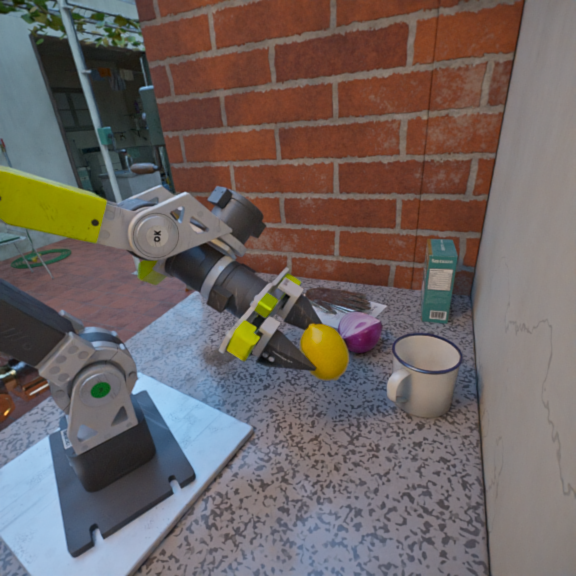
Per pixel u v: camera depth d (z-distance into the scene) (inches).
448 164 25.88
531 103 15.31
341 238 31.91
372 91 25.78
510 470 11.24
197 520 14.05
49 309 13.51
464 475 14.88
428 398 17.06
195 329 27.20
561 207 9.62
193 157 34.45
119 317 99.44
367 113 26.56
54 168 171.01
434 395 16.93
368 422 17.80
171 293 111.13
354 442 16.79
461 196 26.46
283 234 34.18
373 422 17.78
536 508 8.59
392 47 24.14
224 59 29.08
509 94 22.35
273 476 15.52
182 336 26.43
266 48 27.40
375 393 19.58
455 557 12.22
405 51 23.95
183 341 25.81
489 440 14.96
